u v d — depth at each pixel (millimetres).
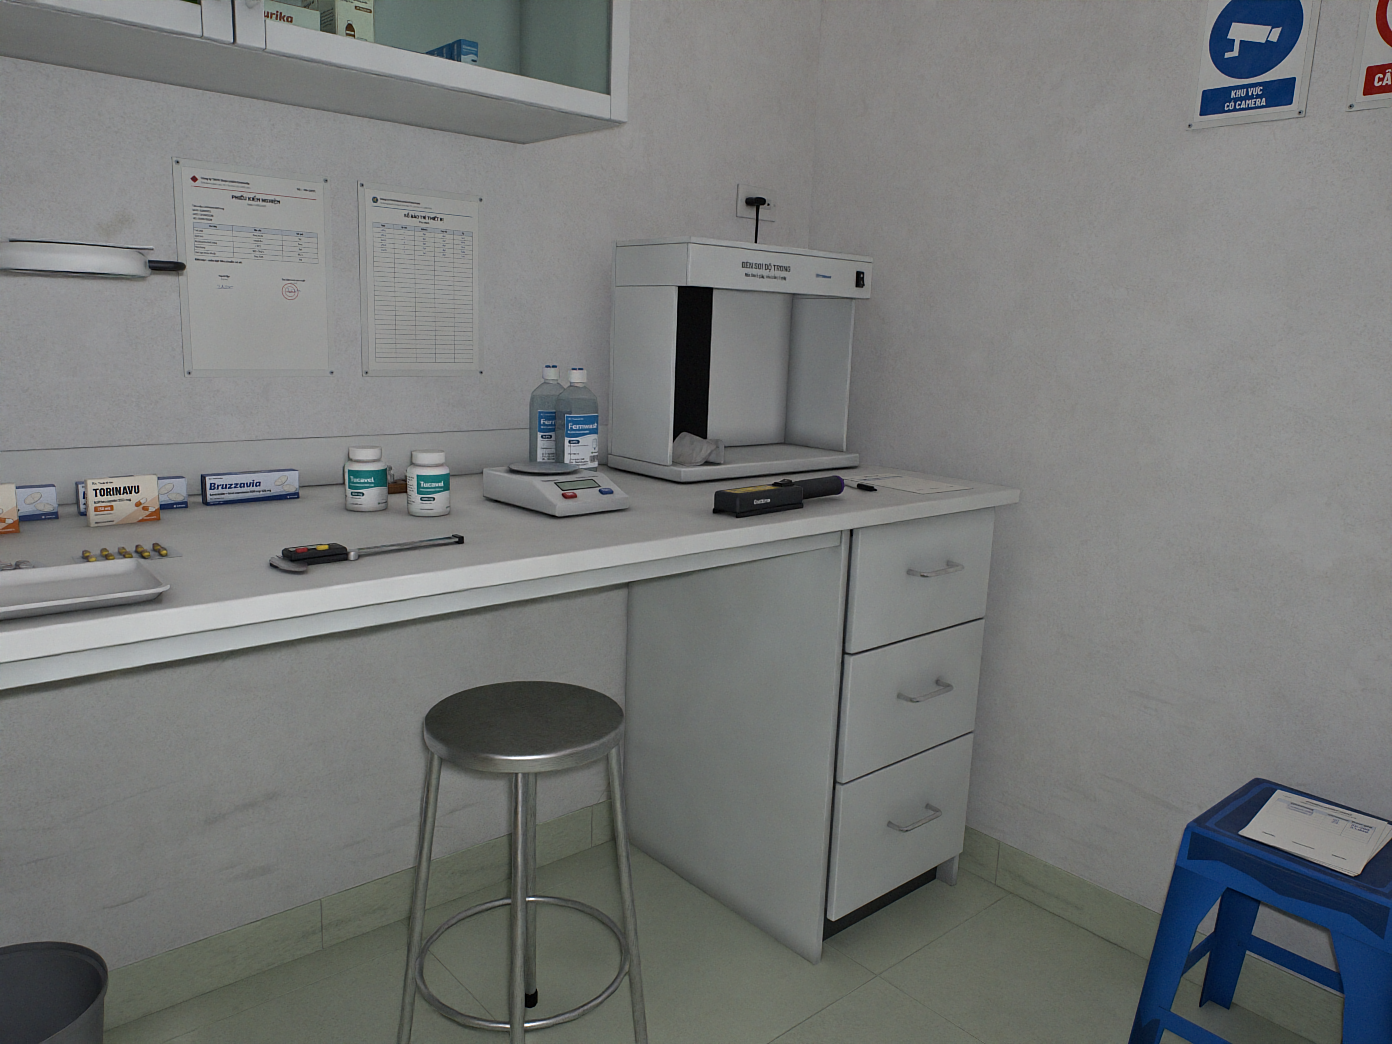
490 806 2037
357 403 1716
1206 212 1697
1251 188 1642
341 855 1837
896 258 2184
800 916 1858
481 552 1243
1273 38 1594
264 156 1554
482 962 1815
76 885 1550
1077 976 1841
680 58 2039
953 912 2029
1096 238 1845
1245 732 1730
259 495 1514
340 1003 1693
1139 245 1787
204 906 1686
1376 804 1591
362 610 1150
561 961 1827
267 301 1589
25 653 889
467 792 1995
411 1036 1622
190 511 1425
